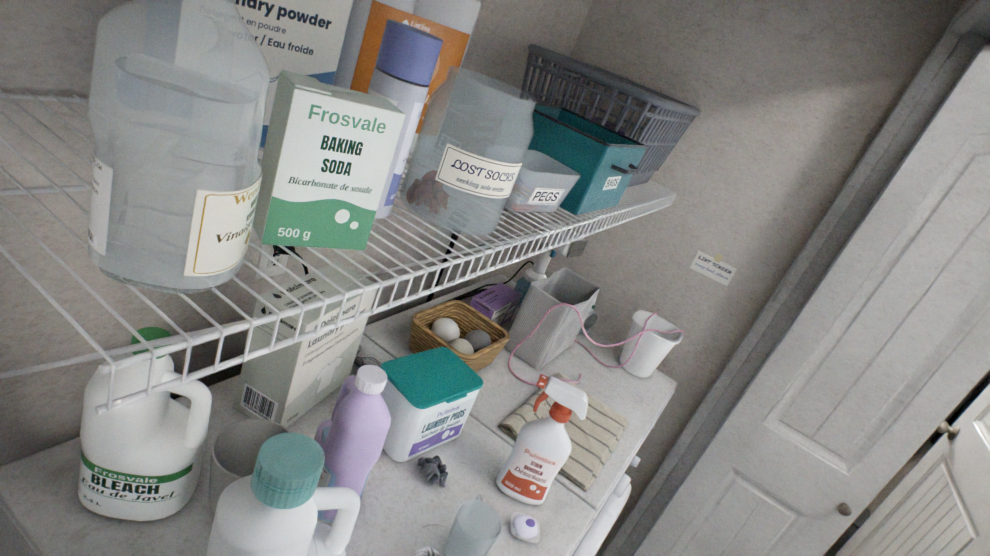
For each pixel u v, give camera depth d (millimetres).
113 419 662
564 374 1421
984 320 1265
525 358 1431
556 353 1483
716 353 1722
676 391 1808
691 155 1655
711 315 1709
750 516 1620
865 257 1354
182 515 769
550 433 955
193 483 778
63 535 694
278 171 514
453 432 1066
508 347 1450
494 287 1560
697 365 1759
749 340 1599
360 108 523
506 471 1004
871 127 1424
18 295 781
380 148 556
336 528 672
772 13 1487
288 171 519
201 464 799
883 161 1375
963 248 1264
